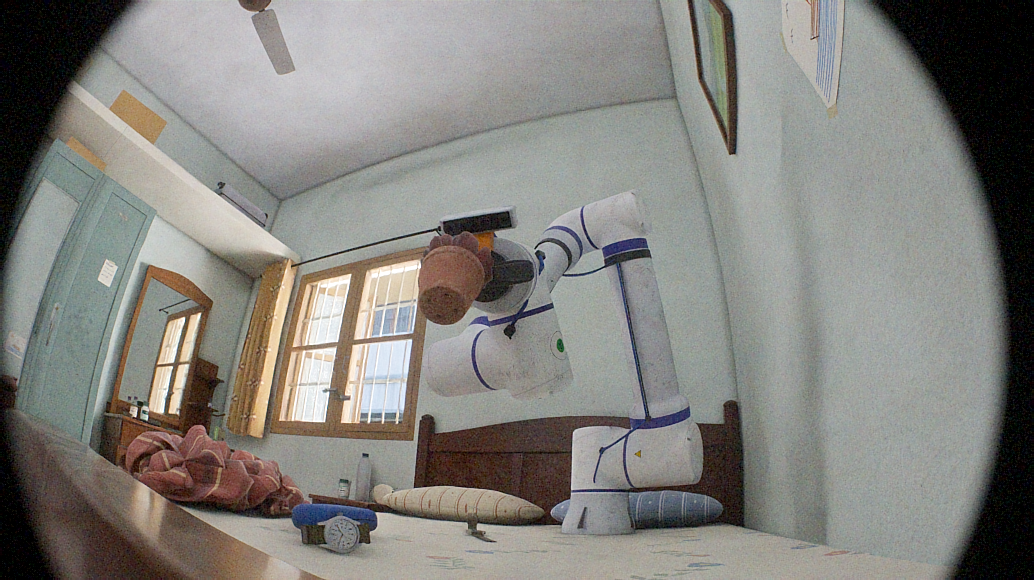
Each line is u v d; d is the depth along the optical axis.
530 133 2.810
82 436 1.516
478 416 2.237
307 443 2.592
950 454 0.246
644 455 1.051
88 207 1.561
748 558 0.395
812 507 0.695
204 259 2.925
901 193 0.311
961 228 0.212
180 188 2.228
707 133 1.638
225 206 2.516
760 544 0.521
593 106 2.676
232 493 0.524
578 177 2.530
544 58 2.335
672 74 2.313
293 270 3.113
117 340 2.171
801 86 0.510
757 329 1.276
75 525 0.082
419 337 2.541
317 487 2.453
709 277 2.035
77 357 1.539
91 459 0.130
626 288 1.047
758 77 0.719
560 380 0.655
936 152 0.222
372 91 2.603
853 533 0.473
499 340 0.664
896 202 0.327
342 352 2.730
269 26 1.697
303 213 3.478
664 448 1.018
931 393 0.292
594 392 2.064
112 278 1.769
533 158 2.713
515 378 0.661
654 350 1.035
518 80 2.519
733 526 1.075
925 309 0.300
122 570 0.064
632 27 2.032
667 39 2.059
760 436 1.286
